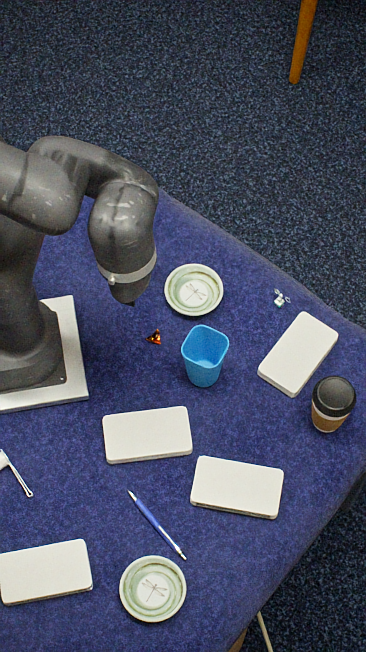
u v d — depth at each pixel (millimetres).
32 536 1541
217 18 2881
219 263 1762
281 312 1722
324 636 2113
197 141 2682
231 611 1498
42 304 1612
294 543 1552
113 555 1530
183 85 2767
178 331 1702
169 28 2860
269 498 1548
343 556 2191
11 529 1545
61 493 1572
